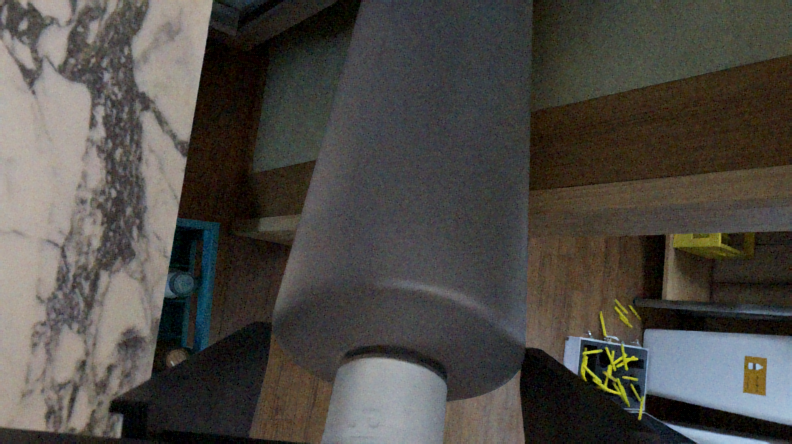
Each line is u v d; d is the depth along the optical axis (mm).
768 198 530
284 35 1335
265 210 1238
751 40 577
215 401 112
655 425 2153
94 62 324
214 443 83
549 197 704
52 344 308
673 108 617
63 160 313
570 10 748
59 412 309
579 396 111
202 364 104
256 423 1358
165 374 95
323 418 1466
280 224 1168
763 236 2434
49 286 308
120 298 329
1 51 298
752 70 565
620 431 91
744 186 546
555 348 2035
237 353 125
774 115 543
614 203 640
